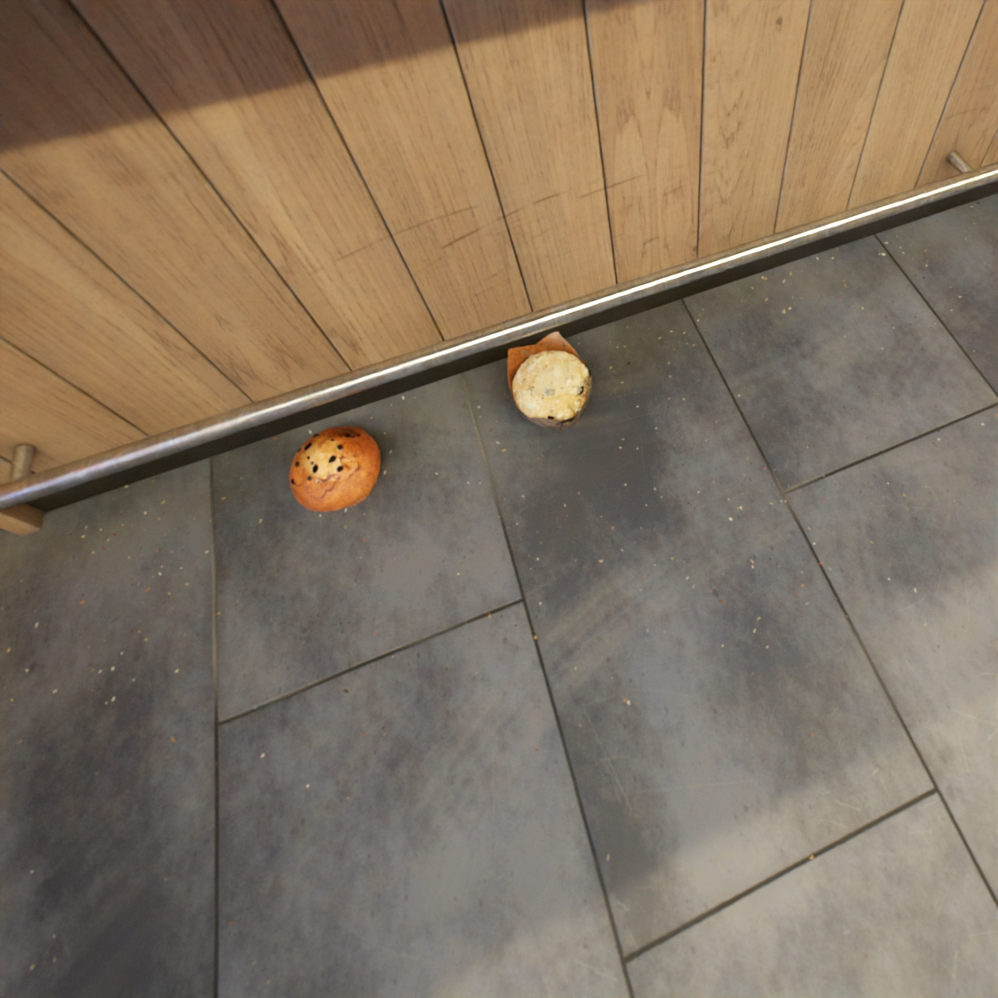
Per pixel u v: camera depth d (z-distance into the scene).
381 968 0.559
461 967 0.558
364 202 0.573
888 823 0.606
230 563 0.742
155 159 0.478
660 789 0.622
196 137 0.478
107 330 0.572
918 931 0.567
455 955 0.562
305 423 0.831
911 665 0.678
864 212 0.779
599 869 0.591
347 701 0.665
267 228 0.556
